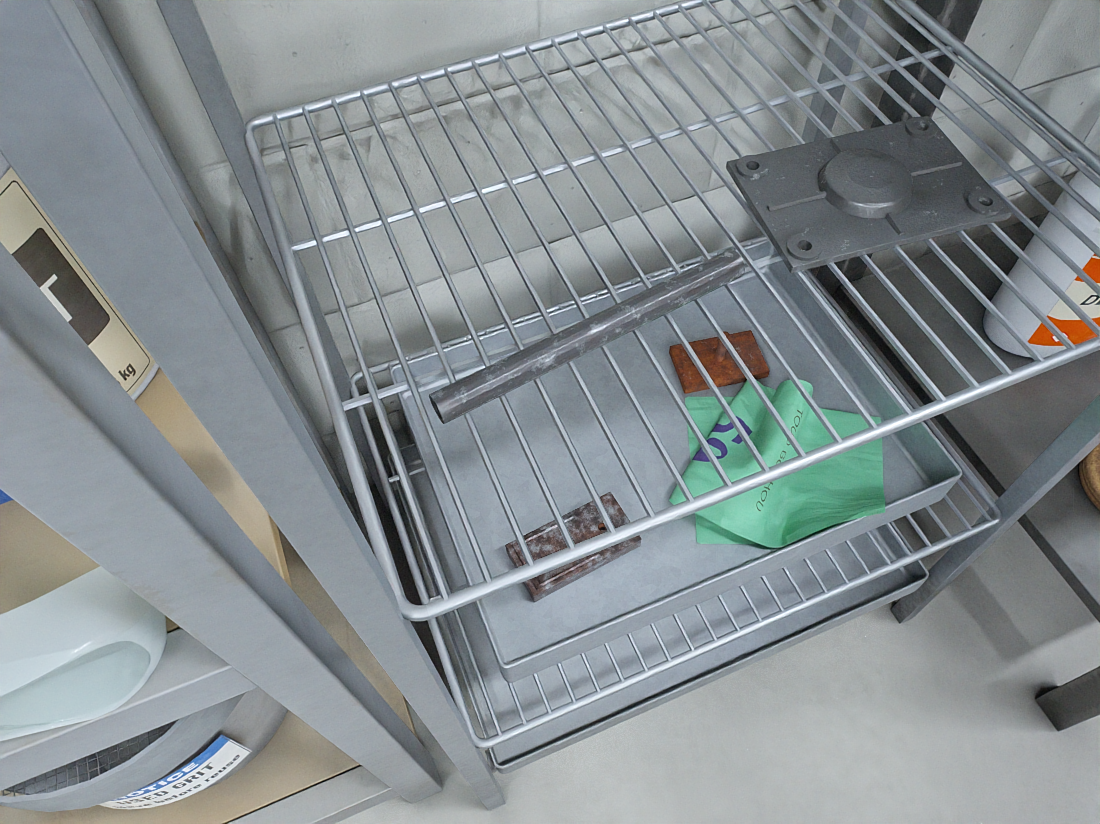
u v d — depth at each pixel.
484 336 0.814
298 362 0.868
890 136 0.547
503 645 0.692
